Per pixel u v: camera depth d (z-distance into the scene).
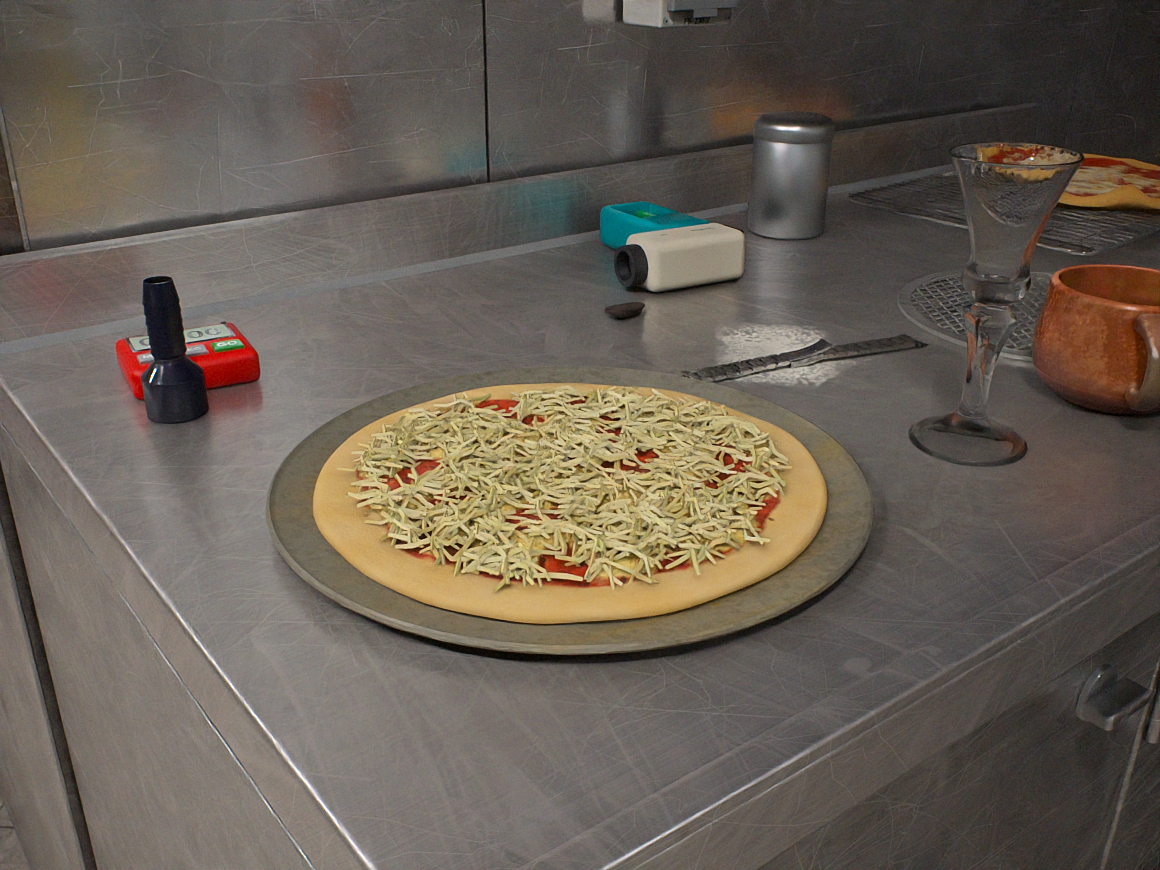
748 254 0.978
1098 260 0.972
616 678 0.439
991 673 0.461
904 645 0.460
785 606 0.466
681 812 0.365
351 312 0.830
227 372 0.694
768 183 1.006
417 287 0.885
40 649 0.873
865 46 1.197
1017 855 0.595
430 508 0.533
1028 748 0.553
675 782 0.385
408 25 0.878
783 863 0.443
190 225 0.830
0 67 0.720
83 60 0.748
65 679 0.807
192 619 0.472
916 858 0.518
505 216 0.958
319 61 0.845
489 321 0.814
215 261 0.818
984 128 1.322
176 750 0.546
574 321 0.816
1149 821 0.715
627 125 1.042
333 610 0.479
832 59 1.174
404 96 0.897
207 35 0.790
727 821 0.377
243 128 0.828
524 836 0.363
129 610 0.551
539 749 0.401
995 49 1.333
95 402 0.676
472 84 0.930
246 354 0.697
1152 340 0.613
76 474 0.591
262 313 0.826
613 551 0.491
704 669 0.444
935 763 0.495
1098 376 0.649
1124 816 0.681
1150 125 1.610
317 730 0.409
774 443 0.600
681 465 0.574
